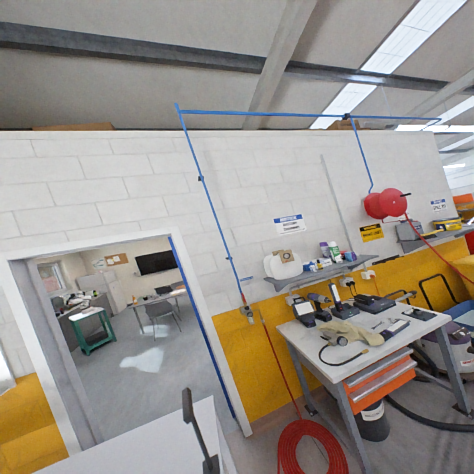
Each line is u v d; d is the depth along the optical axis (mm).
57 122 2508
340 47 2316
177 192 1194
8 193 944
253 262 1316
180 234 1175
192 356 2224
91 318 3626
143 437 763
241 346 1248
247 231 1319
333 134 1617
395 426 1111
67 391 987
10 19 1498
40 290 1028
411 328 1024
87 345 2872
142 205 1127
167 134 1195
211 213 1251
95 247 1105
